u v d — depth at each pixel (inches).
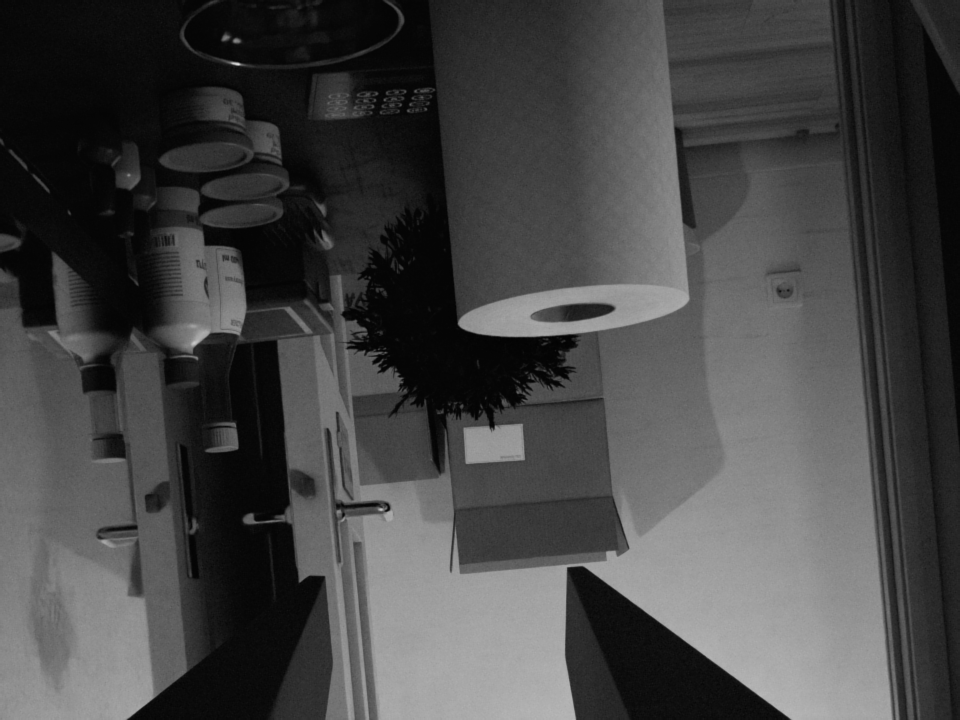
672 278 36.95
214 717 5.53
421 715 171.92
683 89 152.50
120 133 50.80
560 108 35.97
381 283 60.77
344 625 79.97
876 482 110.82
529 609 171.30
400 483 171.67
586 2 36.02
